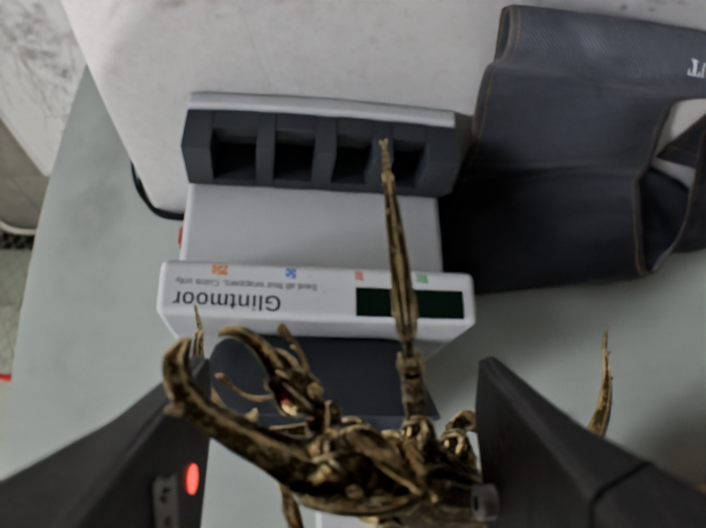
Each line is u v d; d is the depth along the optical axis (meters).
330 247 0.364
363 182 0.372
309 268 0.301
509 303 0.492
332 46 0.302
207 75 0.321
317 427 0.087
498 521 0.078
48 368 0.433
